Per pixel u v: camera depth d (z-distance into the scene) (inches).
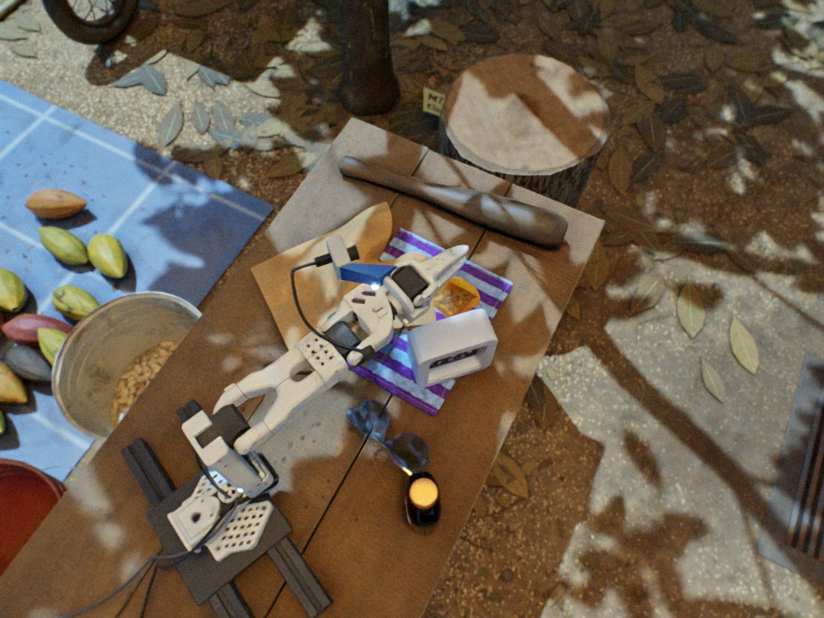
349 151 42.38
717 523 53.67
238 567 28.83
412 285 23.83
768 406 58.51
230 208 69.87
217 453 21.57
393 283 23.87
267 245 38.90
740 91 77.29
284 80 79.22
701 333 62.14
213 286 65.38
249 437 22.05
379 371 34.61
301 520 31.10
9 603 29.53
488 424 33.32
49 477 42.41
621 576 51.80
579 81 51.40
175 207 70.11
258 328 36.21
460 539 53.32
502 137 48.64
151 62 81.40
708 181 71.09
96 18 85.62
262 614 29.14
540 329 35.91
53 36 84.00
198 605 28.13
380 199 40.46
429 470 32.22
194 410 32.67
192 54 81.68
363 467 32.33
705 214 68.93
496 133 48.84
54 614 29.28
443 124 49.84
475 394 34.12
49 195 66.91
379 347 24.05
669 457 56.38
